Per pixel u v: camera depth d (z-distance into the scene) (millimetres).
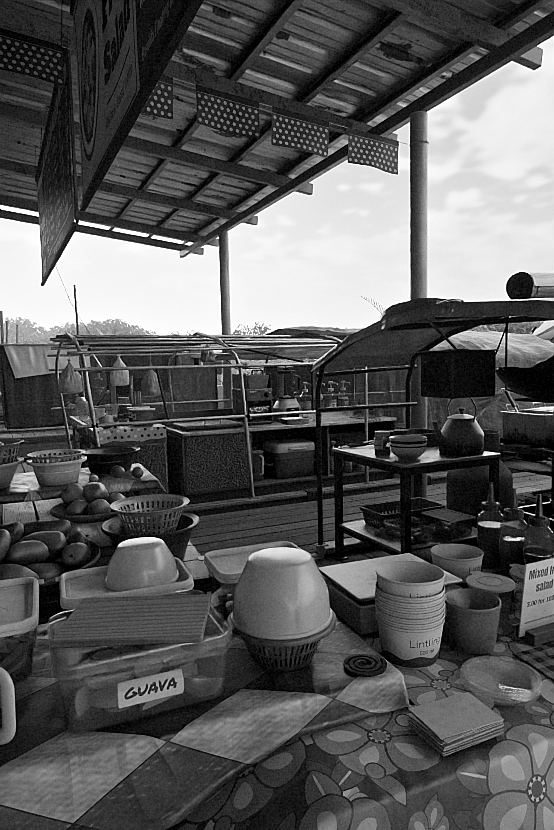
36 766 703
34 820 697
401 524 2315
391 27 2598
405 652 988
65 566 1352
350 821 688
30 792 697
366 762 767
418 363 3096
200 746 773
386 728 837
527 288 1937
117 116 1683
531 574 1059
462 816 749
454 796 743
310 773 751
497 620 1043
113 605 890
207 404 5556
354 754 783
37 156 4636
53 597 1294
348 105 3430
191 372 5482
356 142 2934
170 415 4165
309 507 3790
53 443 7843
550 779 793
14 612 929
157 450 3643
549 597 1092
